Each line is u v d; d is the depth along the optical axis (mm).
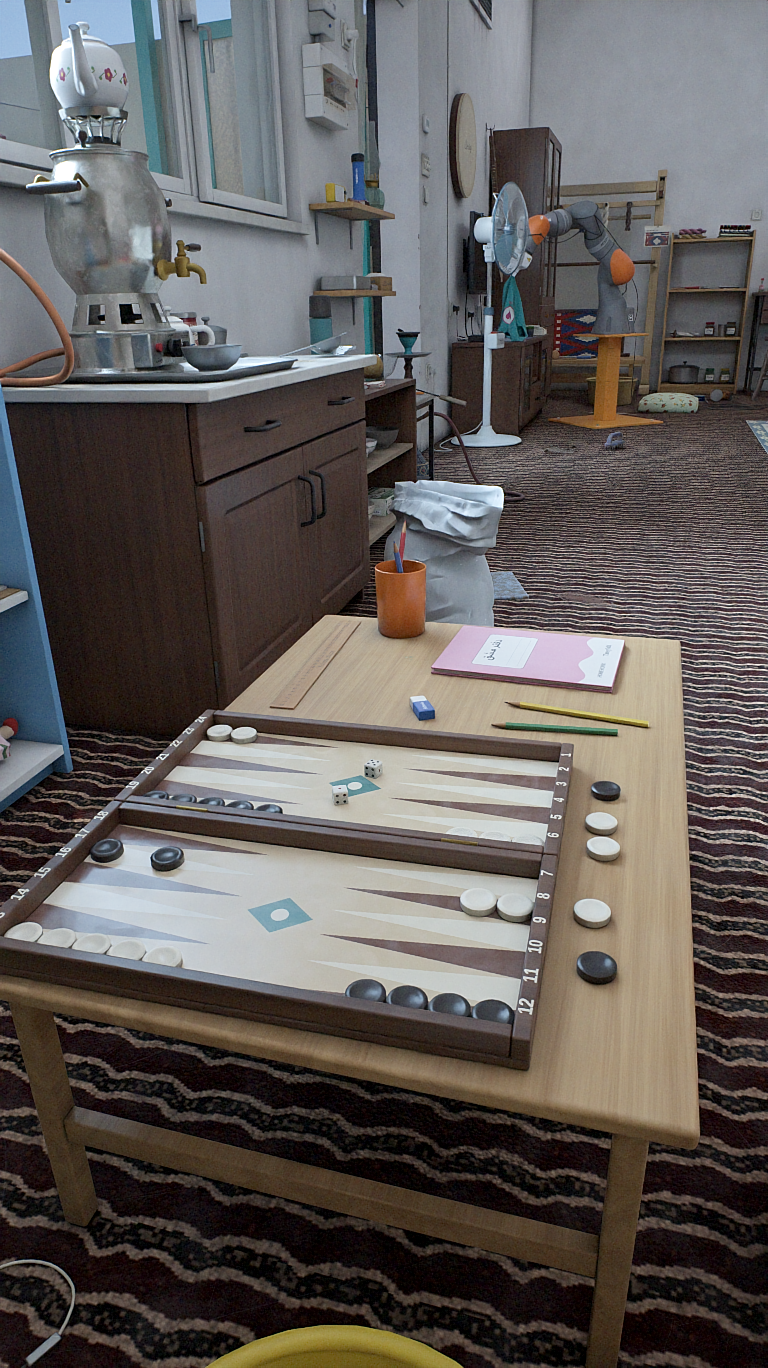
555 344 7515
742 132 6718
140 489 1466
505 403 5113
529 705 1014
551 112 7013
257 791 842
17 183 1596
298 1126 858
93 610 1589
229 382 1449
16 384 1468
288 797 831
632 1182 563
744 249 7017
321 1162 821
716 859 1249
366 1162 820
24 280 1308
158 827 784
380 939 642
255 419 1591
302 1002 563
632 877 717
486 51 5350
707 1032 955
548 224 4873
